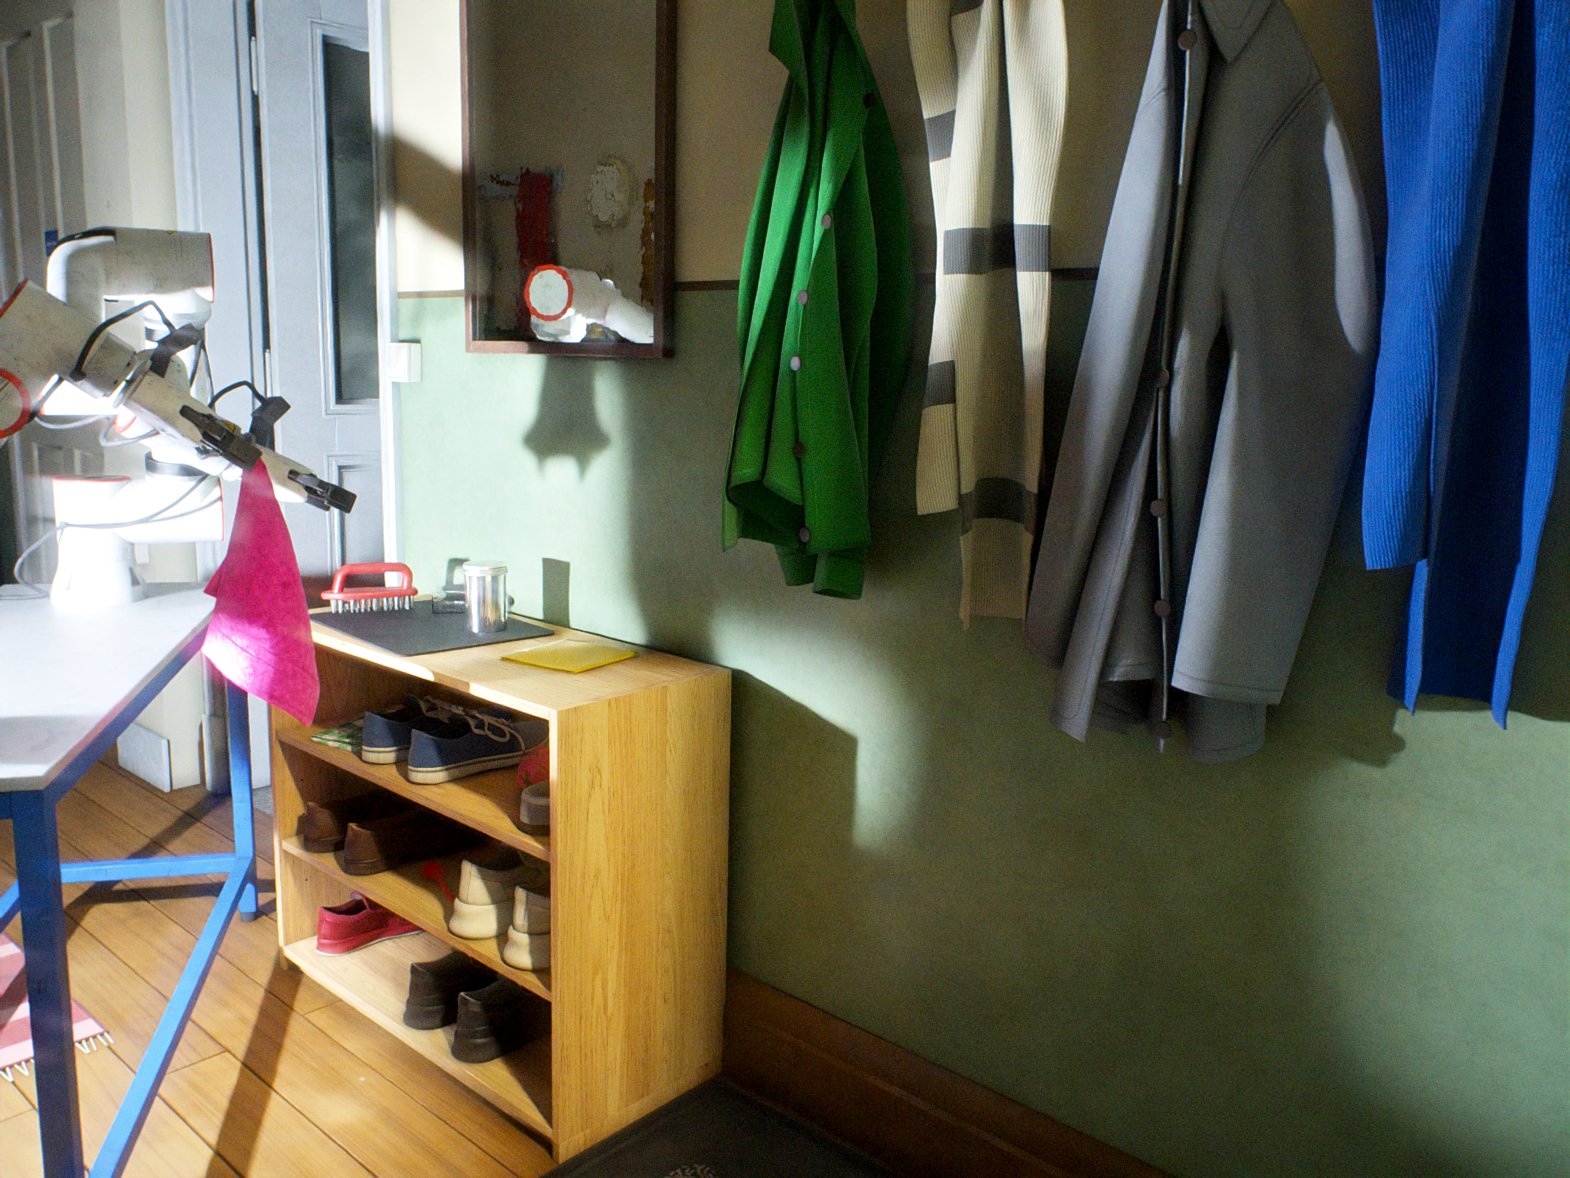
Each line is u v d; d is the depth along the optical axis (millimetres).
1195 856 1422
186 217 2937
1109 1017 1522
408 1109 1862
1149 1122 1501
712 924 1917
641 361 1951
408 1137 1795
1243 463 1187
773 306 1556
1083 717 1285
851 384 1582
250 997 2172
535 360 2130
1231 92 1173
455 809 1833
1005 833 1593
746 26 1731
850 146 1504
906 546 1647
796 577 1701
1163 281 1222
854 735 1745
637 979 1810
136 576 2161
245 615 1647
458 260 2248
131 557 2157
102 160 3008
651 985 1834
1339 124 1149
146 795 3138
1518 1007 1214
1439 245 1071
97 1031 2040
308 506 3162
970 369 1423
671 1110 1852
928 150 1462
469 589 2050
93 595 2099
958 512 1586
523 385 2160
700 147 1815
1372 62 1206
